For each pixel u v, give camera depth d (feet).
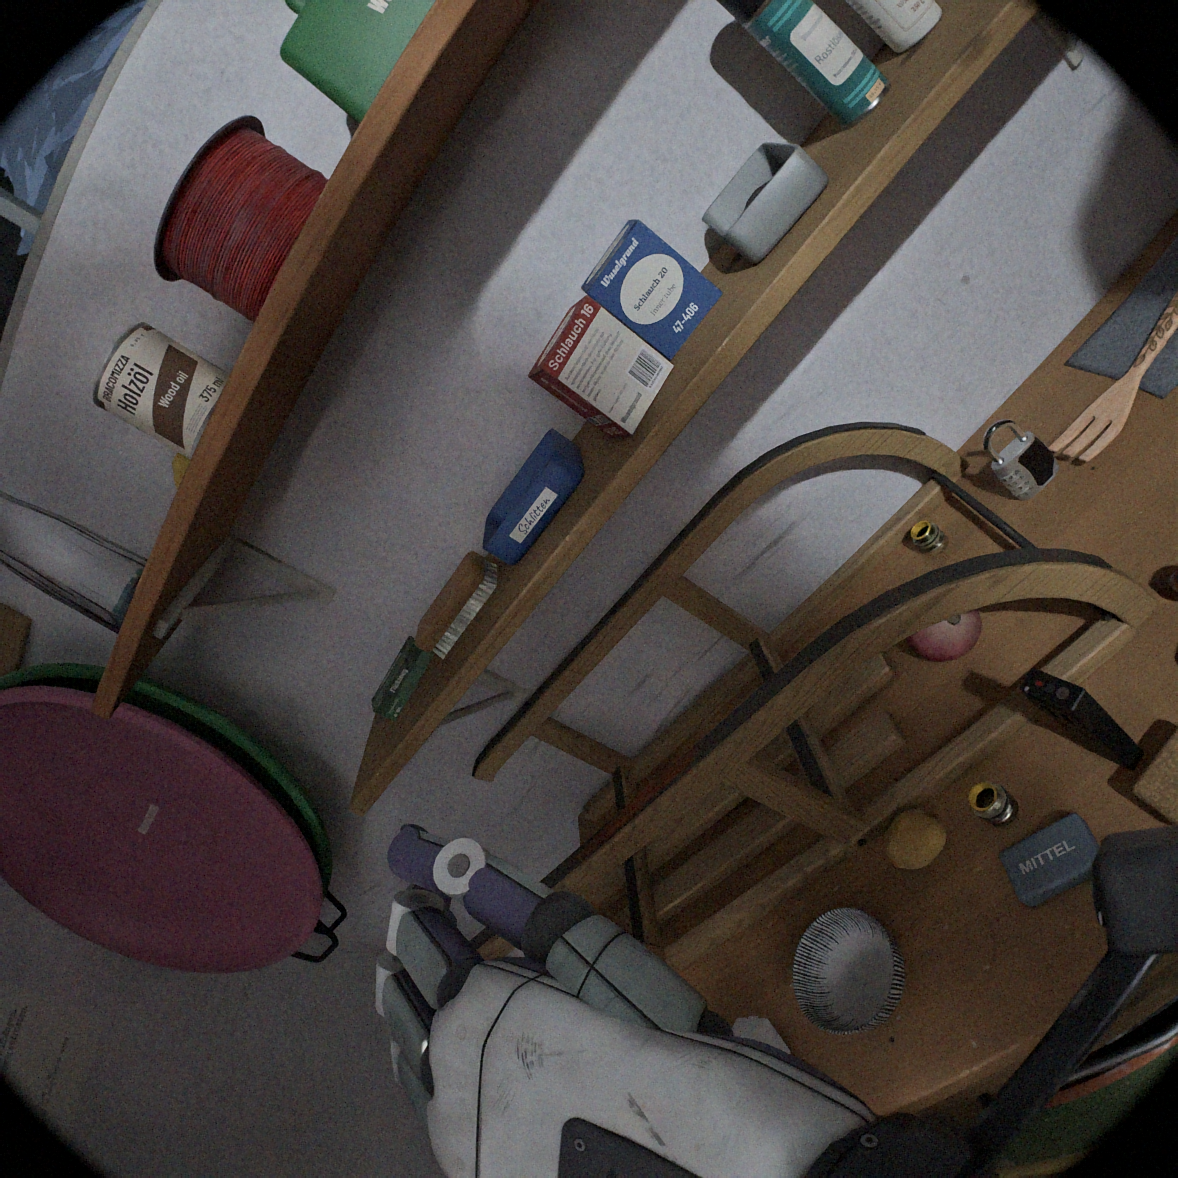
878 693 2.303
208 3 1.632
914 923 1.768
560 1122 0.422
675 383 1.811
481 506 2.599
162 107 1.783
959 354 2.388
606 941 0.518
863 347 2.359
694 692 3.199
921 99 1.388
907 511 2.521
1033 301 2.288
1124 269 2.224
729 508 2.439
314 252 1.426
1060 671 1.702
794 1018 1.913
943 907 1.722
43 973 2.859
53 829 3.004
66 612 2.718
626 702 3.204
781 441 2.538
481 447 2.471
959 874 1.734
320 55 1.357
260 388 1.635
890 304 2.279
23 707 2.542
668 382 1.866
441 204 2.026
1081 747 1.621
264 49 1.734
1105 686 1.641
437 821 3.575
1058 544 1.969
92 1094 2.602
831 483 2.648
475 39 1.400
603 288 1.826
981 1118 0.336
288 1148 3.003
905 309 2.290
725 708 2.975
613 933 0.530
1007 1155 2.988
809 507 2.700
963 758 1.835
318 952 3.942
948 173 2.044
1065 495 2.026
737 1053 0.426
